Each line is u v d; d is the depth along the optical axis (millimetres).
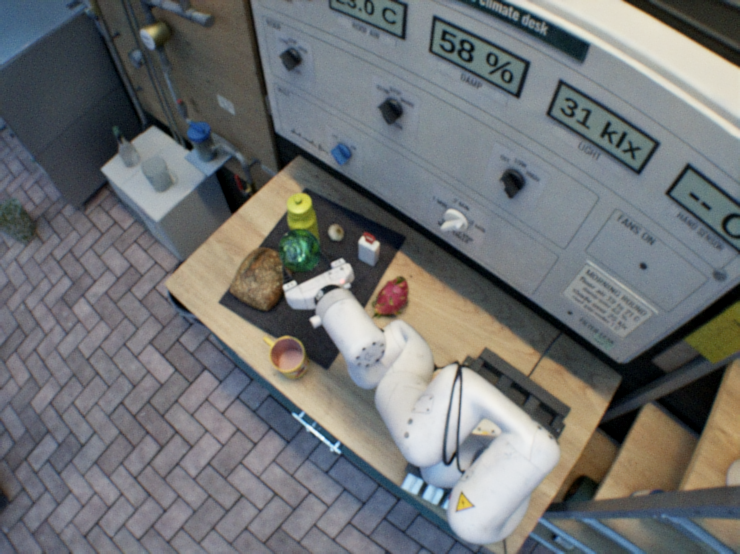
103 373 2136
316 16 810
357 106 949
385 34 744
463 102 753
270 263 1279
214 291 1338
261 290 1257
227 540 1817
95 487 1879
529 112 676
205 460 1975
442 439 583
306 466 1979
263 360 1251
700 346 852
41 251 2442
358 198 1482
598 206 716
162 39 1394
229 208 2571
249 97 1447
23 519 1776
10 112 1736
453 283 1356
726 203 524
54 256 2428
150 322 2263
